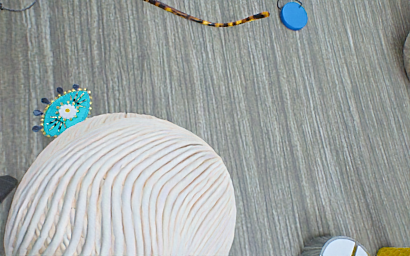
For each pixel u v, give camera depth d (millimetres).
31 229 106
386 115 380
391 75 397
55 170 111
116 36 307
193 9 340
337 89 369
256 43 353
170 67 315
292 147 333
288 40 367
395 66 403
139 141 114
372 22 410
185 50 325
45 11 293
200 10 342
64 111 268
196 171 116
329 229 322
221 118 318
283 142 332
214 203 117
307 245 307
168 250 104
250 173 312
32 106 270
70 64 287
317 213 323
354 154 354
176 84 313
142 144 114
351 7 406
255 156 318
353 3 409
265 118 333
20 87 271
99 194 104
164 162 112
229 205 126
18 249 109
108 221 101
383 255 323
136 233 102
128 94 296
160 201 105
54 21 293
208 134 310
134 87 299
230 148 313
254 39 354
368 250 328
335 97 366
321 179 334
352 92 374
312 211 321
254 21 359
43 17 291
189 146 121
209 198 117
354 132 361
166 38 322
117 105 290
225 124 318
